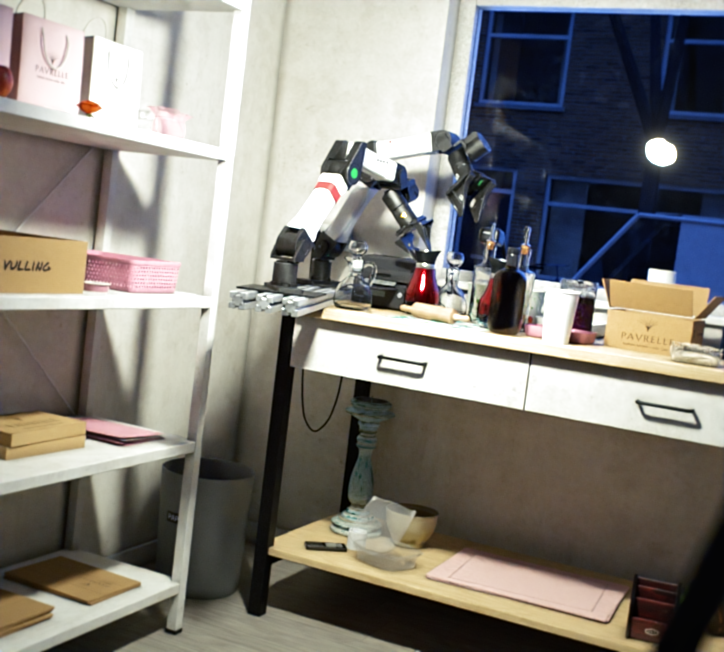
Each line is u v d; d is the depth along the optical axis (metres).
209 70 3.294
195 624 2.909
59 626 2.425
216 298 2.768
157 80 3.071
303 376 3.570
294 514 3.666
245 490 3.131
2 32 2.177
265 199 3.694
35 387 2.796
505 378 2.696
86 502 3.054
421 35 3.435
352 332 2.879
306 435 3.641
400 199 3.024
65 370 2.892
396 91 3.476
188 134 3.243
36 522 2.874
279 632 2.926
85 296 2.314
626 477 3.178
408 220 3.020
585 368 2.608
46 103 2.310
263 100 3.597
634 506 3.169
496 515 3.354
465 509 3.398
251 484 3.163
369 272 3.147
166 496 3.108
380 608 3.217
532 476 3.302
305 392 3.639
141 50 2.988
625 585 3.080
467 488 3.394
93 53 2.423
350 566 2.937
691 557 3.101
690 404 2.503
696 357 2.509
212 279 2.747
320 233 3.549
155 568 3.177
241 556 3.192
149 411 3.265
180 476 3.067
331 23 3.573
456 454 3.408
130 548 3.269
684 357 2.520
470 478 3.389
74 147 2.800
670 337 2.693
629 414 2.564
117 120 2.529
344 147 2.840
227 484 3.075
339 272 3.576
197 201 3.335
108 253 2.820
